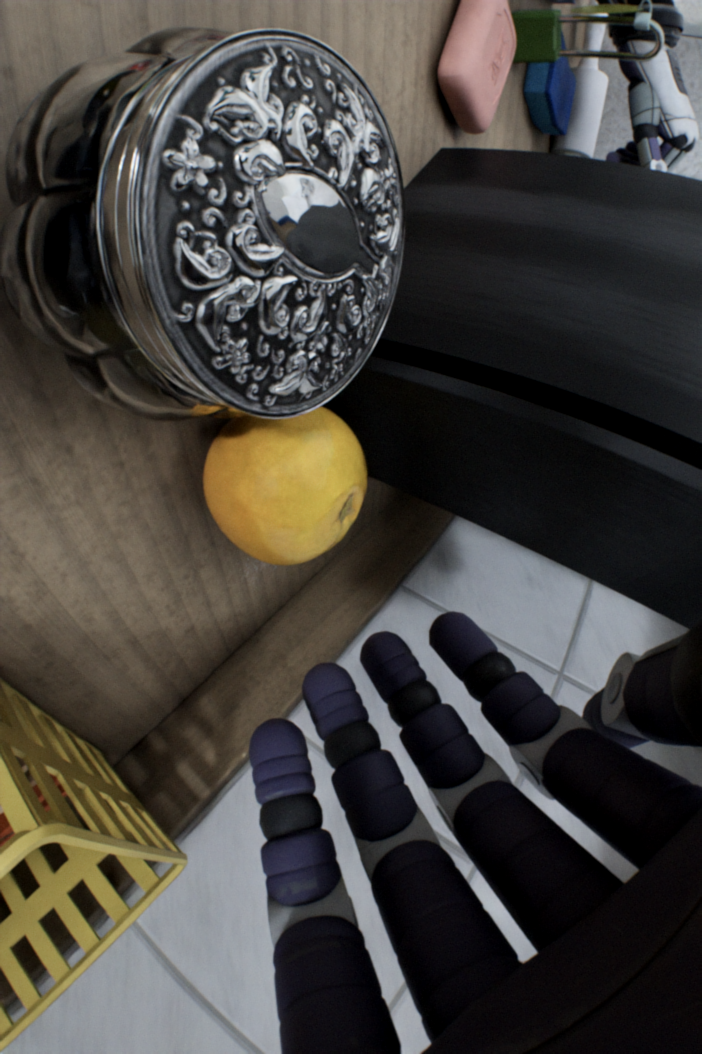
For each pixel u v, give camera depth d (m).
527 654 0.283
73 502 0.131
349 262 0.084
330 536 0.163
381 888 0.057
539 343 0.134
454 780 0.076
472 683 0.090
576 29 0.245
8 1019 0.090
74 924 0.129
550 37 0.168
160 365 0.078
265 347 0.080
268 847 0.058
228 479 0.143
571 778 0.062
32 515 0.119
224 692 0.249
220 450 0.146
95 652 0.167
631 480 0.121
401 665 0.096
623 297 0.127
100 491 0.139
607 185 0.146
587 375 0.124
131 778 0.204
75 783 0.119
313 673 0.092
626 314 0.125
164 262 0.056
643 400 0.114
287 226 0.066
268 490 0.140
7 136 0.060
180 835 0.193
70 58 0.058
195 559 0.200
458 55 0.140
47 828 0.076
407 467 0.243
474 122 0.180
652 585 0.184
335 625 0.289
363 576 0.324
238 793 0.213
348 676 0.093
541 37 0.171
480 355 0.141
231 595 0.241
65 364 0.107
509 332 0.139
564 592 0.326
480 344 0.142
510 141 0.258
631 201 0.138
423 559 0.355
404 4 0.114
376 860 0.063
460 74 0.146
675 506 0.116
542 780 0.070
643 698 0.057
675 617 0.200
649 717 0.055
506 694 0.083
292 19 0.091
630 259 0.130
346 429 0.161
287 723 0.076
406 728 0.087
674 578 0.162
